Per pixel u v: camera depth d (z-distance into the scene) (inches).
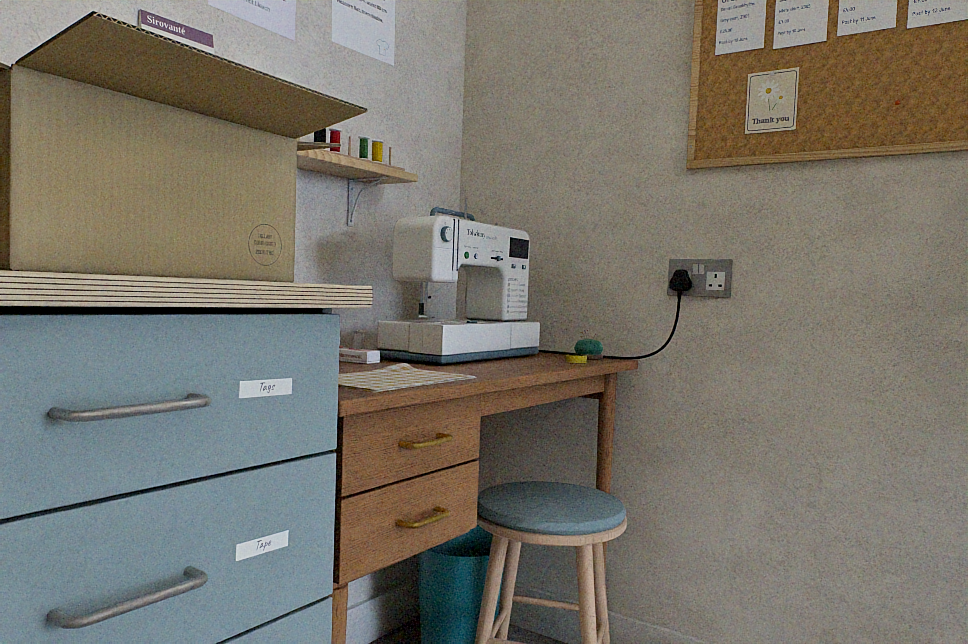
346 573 39.50
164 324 27.13
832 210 59.59
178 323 27.60
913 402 56.59
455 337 57.14
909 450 56.81
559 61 73.70
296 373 32.49
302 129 31.88
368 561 40.89
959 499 54.99
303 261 63.32
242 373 30.12
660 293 68.12
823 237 60.02
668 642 67.77
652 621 69.25
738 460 64.34
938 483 55.74
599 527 54.79
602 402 67.90
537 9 75.04
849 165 58.80
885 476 57.78
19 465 23.31
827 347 60.02
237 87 26.67
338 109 30.06
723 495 65.15
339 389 41.20
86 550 25.24
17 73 23.03
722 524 65.26
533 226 75.85
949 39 54.43
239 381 30.02
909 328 56.64
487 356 61.28
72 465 24.68
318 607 34.44
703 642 65.89
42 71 23.68
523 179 76.43
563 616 74.10
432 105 76.38
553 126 74.25
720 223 64.81
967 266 54.41
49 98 23.89
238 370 29.95
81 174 24.93
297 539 33.12
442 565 67.33
